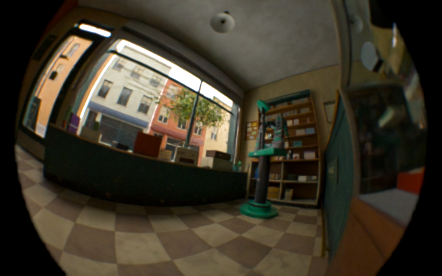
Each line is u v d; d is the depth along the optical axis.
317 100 1.833
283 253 0.440
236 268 0.356
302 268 0.249
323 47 1.292
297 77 2.262
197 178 1.476
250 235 0.738
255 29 1.490
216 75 2.407
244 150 2.915
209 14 1.291
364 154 0.222
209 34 1.724
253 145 2.764
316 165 1.615
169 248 0.448
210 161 1.783
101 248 0.175
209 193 1.580
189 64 2.029
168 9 1.106
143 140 1.082
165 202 1.113
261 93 2.985
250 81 2.954
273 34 1.495
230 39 1.804
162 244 0.465
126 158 0.902
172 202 1.173
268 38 1.612
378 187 0.127
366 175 0.194
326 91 1.689
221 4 1.088
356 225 0.107
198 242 0.588
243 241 0.647
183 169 1.353
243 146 2.973
